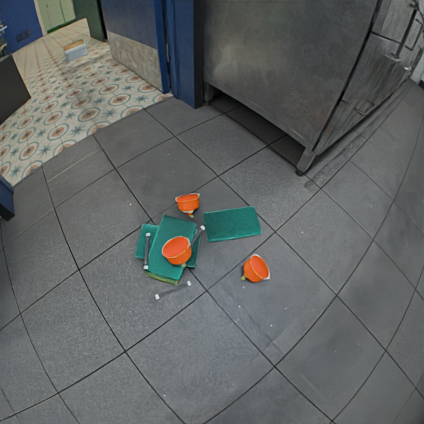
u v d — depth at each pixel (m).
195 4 0.554
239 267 0.628
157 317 0.545
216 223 0.689
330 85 0.477
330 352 0.499
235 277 0.613
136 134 0.902
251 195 0.758
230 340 0.523
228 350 0.509
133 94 1.084
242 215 0.708
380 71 0.485
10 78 0.895
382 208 0.762
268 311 0.565
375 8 0.235
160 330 0.528
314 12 0.357
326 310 0.564
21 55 2.202
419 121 1.284
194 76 0.840
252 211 0.717
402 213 0.756
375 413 0.367
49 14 2.531
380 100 0.881
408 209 0.770
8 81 0.893
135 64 1.125
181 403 0.429
